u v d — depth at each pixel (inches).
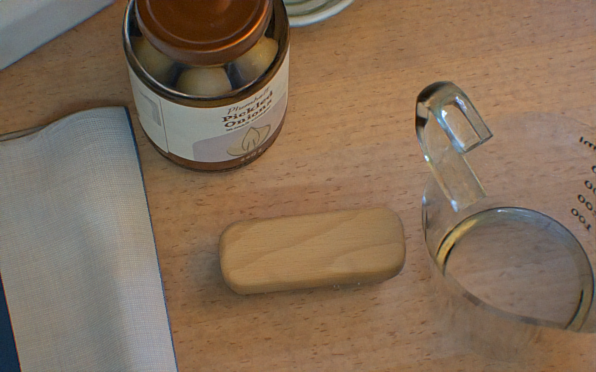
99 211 28.69
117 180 29.09
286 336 28.53
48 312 28.69
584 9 31.12
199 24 25.46
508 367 28.15
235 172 29.92
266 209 29.58
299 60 30.87
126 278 28.06
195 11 25.53
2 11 29.14
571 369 28.09
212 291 28.94
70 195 28.95
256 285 27.68
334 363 28.29
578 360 28.15
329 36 31.07
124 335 27.60
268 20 25.95
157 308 28.11
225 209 29.61
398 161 29.90
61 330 28.52
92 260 28.54
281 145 30.12
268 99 27.44
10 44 29.95
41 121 30.52
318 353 28.38
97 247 28.51
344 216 28.02
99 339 28.08
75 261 28.84
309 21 30.19
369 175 29.80
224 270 27.71
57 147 29.68
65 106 30.63
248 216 29.54
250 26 25.40
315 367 28.27
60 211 28.98
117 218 28.65
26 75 30.95
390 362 28.26
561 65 30.62
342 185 29.73
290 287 28.00
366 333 28.50
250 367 28.31
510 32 30.97
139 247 28.52
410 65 30.74
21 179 29.61
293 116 30.37
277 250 27.79
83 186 28.94
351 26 31.15
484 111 30.27
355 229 27.91
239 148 28.64
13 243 29.24
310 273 27.61
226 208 29.62
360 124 30.25
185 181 29.88
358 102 30.45
